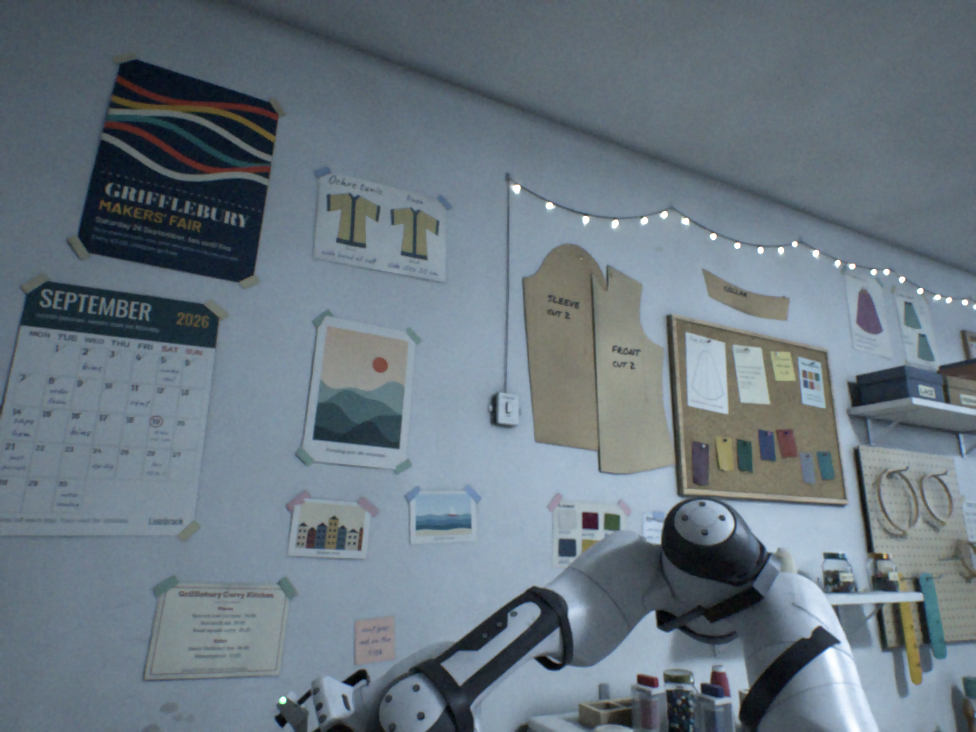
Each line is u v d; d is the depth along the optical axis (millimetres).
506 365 1405
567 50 1417
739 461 1651
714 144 1741
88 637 950
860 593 1563
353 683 759
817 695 589
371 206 1347
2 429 960
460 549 1256
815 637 634
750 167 1845
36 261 1037
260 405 1146
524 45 1405
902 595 1582
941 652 1788
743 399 1719
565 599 723
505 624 682
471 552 1265
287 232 1249
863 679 1693
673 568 738
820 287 2034
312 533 1133
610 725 1115
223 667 1020
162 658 985
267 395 1156
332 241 1287
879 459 1920
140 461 1036
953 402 1918
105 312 1065
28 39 1114
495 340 1413
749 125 1659
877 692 1706
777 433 1748
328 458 1177
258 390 1151
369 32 1378
